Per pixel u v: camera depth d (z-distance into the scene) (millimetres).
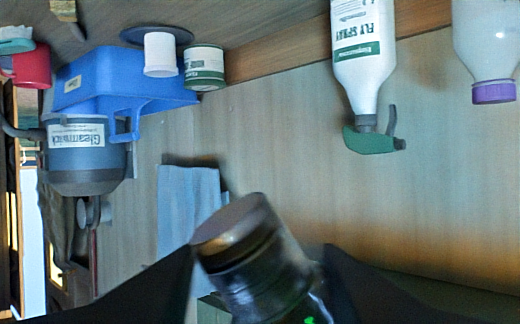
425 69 672
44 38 896
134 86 988
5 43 802
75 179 1377
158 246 1195
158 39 859
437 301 565
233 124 1081
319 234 858
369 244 763
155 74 894
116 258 1750
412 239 696
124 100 1152
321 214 852
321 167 849
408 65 694
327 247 125
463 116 627
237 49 1024
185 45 952
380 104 738
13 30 806
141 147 1527
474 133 615
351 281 100
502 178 587
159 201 1192
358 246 782
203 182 1008
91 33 874
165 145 1379
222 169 1125
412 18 664
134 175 1558
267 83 973
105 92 941
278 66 910
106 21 804
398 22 683
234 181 1084
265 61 943
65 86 1121
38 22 795
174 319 97
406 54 697
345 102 798
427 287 624
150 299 90
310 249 879
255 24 858
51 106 1384
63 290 3509
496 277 596
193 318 1265
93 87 959
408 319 82
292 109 911
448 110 644
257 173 1010
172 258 114
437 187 661
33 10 733
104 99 1259
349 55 612
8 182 5547
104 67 949
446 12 621
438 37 654
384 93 731
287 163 927
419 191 685
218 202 964
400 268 715
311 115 867
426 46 669
